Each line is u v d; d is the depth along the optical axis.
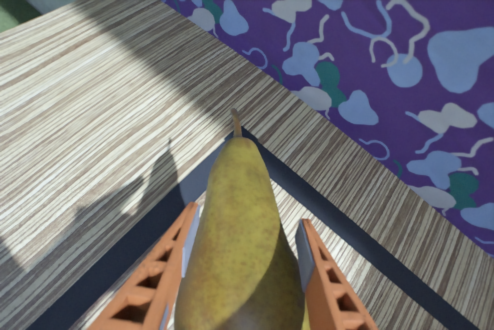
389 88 0.364
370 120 0.423
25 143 0.374
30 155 0.368
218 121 0.444
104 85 0.436
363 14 0.318
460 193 0.394
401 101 0.364
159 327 0.072
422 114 0.355
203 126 0.436
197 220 0.125
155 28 0.508
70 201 0.354
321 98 0.460
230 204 0.133
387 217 0.427
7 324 0.286
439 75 0.306
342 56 0.379
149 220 0.363
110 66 0.454
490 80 0.275
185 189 0.389
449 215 0.436
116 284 0.324
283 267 0.118
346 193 0.431
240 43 0.491
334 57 0.388
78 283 0.316
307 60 0.424
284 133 0.456
